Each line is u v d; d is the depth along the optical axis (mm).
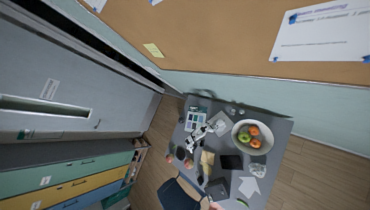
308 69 207
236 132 653
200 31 224
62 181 1004
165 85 2327
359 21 110
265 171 523
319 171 843
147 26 274
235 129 648
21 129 889
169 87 2231
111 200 1711
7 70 748
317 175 843
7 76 756
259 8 142
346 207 717
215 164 688
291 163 950
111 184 1505
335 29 127
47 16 2361
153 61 522
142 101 1888
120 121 1661
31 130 1002
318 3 113
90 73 1171
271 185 514
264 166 521
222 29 198
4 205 730
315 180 841
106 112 1446
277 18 145
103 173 1350
